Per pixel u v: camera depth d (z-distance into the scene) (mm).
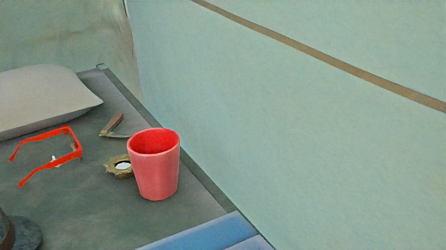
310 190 1024
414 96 719
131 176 1201
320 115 921
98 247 1004
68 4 1794
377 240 895
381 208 859
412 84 718
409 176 781
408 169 778
